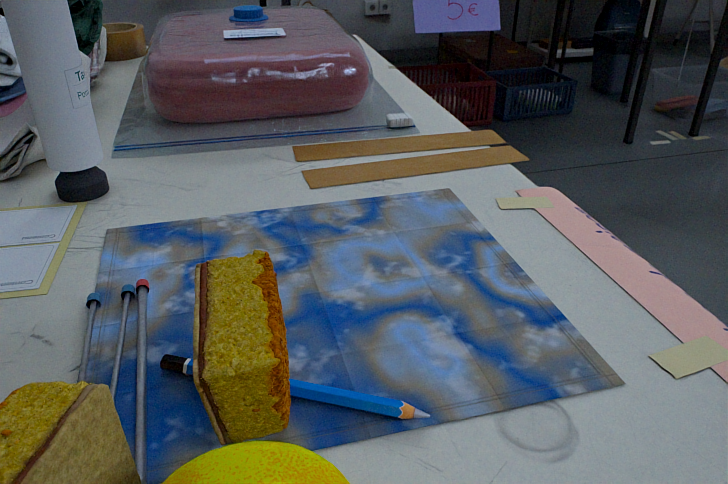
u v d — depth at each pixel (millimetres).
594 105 3216
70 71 545
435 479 322
